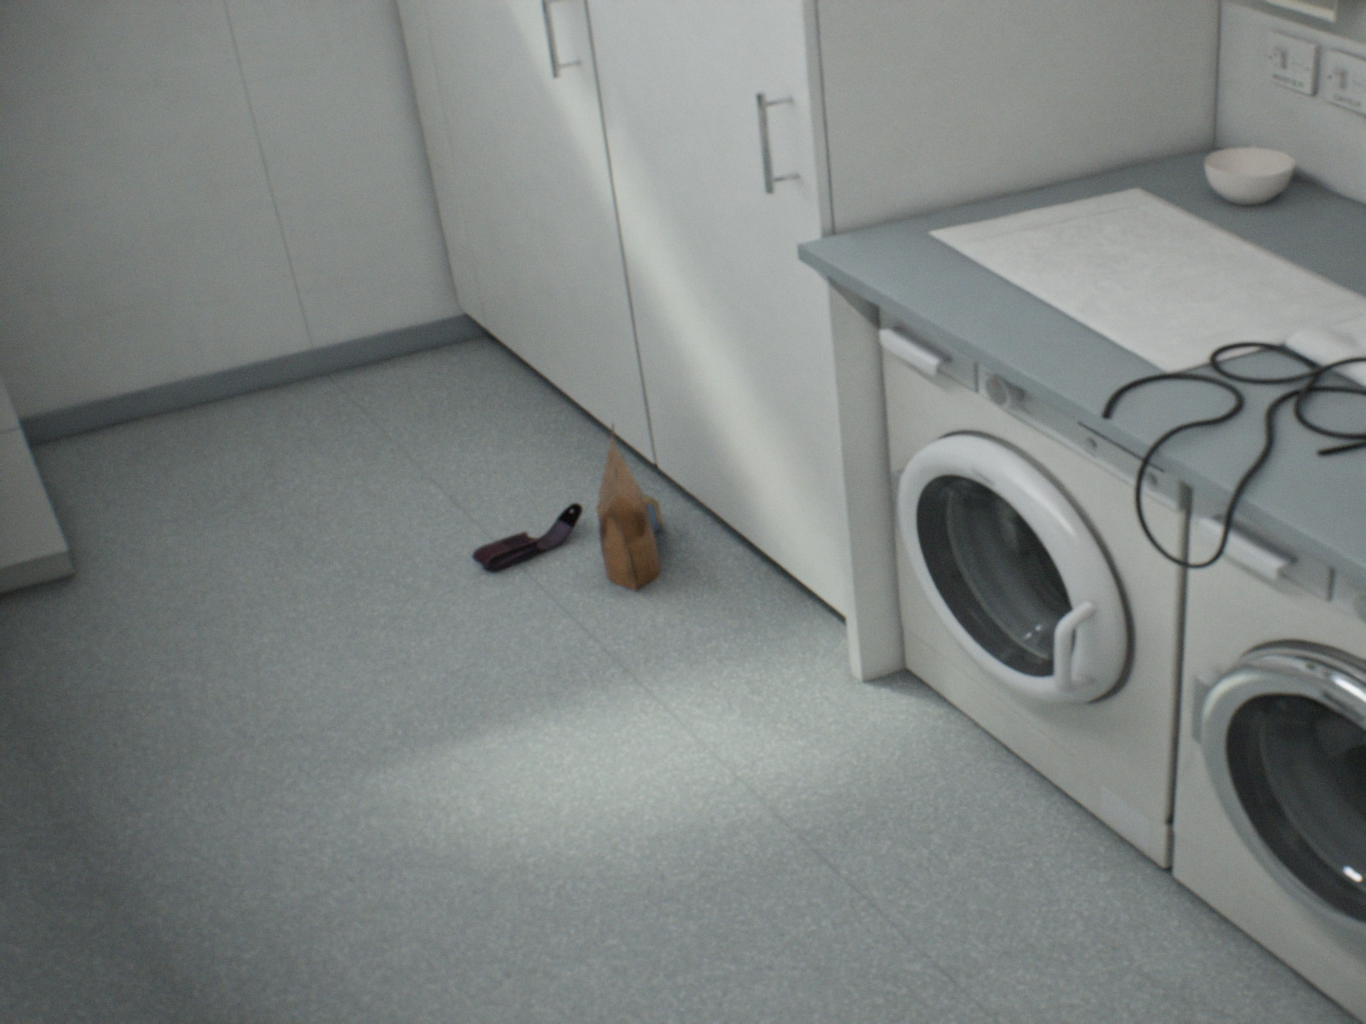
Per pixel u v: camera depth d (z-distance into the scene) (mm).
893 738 2871
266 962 2453
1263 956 2443
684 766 2819
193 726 2914
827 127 2503
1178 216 2607
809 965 2446
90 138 3505
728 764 2822
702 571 3292
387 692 2991
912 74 2528
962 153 2634
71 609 3207
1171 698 2392
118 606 3215
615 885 2587
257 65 3599
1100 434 2284
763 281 2785
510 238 3620
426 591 3248
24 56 3370
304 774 2808
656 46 2781
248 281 3808
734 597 3219
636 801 2748
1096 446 2303
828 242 2558
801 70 2457
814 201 2563
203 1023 2353
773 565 3305
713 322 2988
